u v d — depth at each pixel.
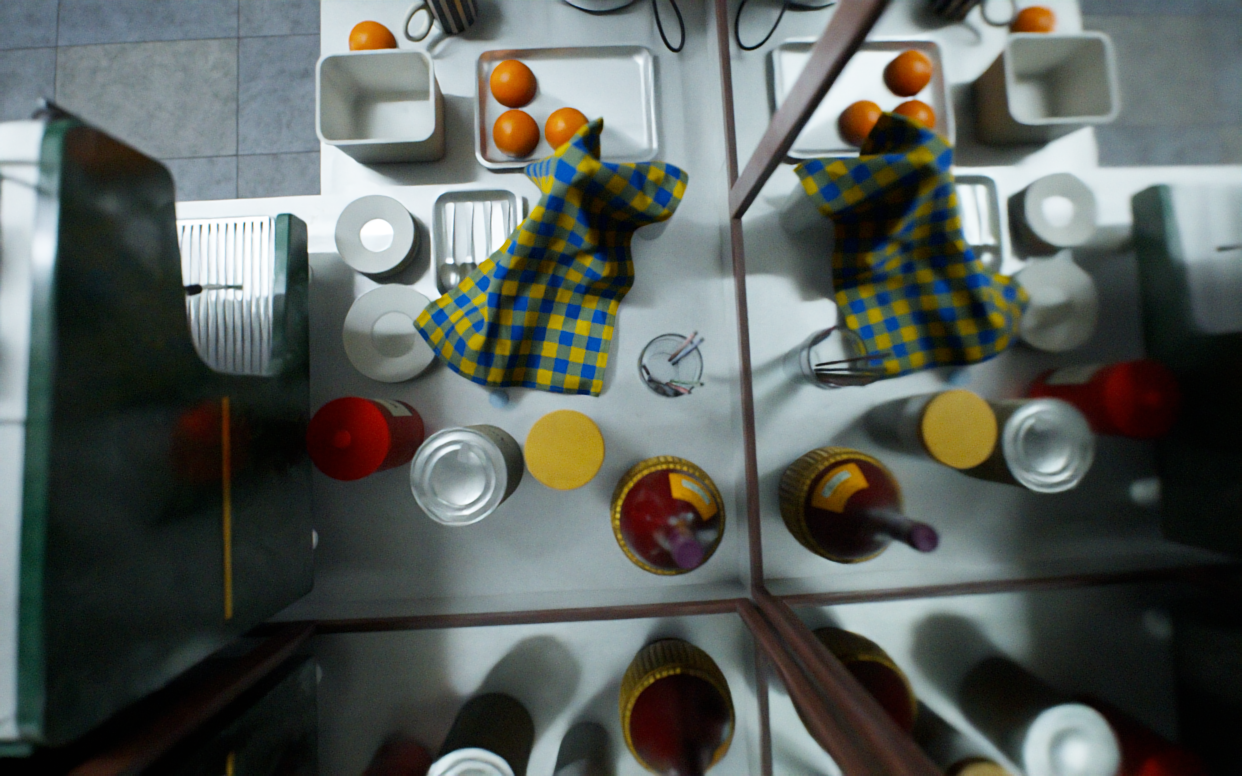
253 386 0.679
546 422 0.707
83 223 0.459
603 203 0.741
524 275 0.813
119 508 0.482
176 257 0.562
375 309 0.866
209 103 1.819
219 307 0.808
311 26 1.843
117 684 0.471
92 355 0.463
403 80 0.882
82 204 0.459
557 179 0.689
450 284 0.888
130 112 1.811
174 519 0.544
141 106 1.813
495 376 0.825
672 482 0.719
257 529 0.673
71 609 0.434
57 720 0.417
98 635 0.456
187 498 0.562
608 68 0.922
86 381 0.457
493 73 0.890
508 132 0.875
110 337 0.481
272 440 0.713
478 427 0.786
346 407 0.730
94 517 0.458
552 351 0.874
